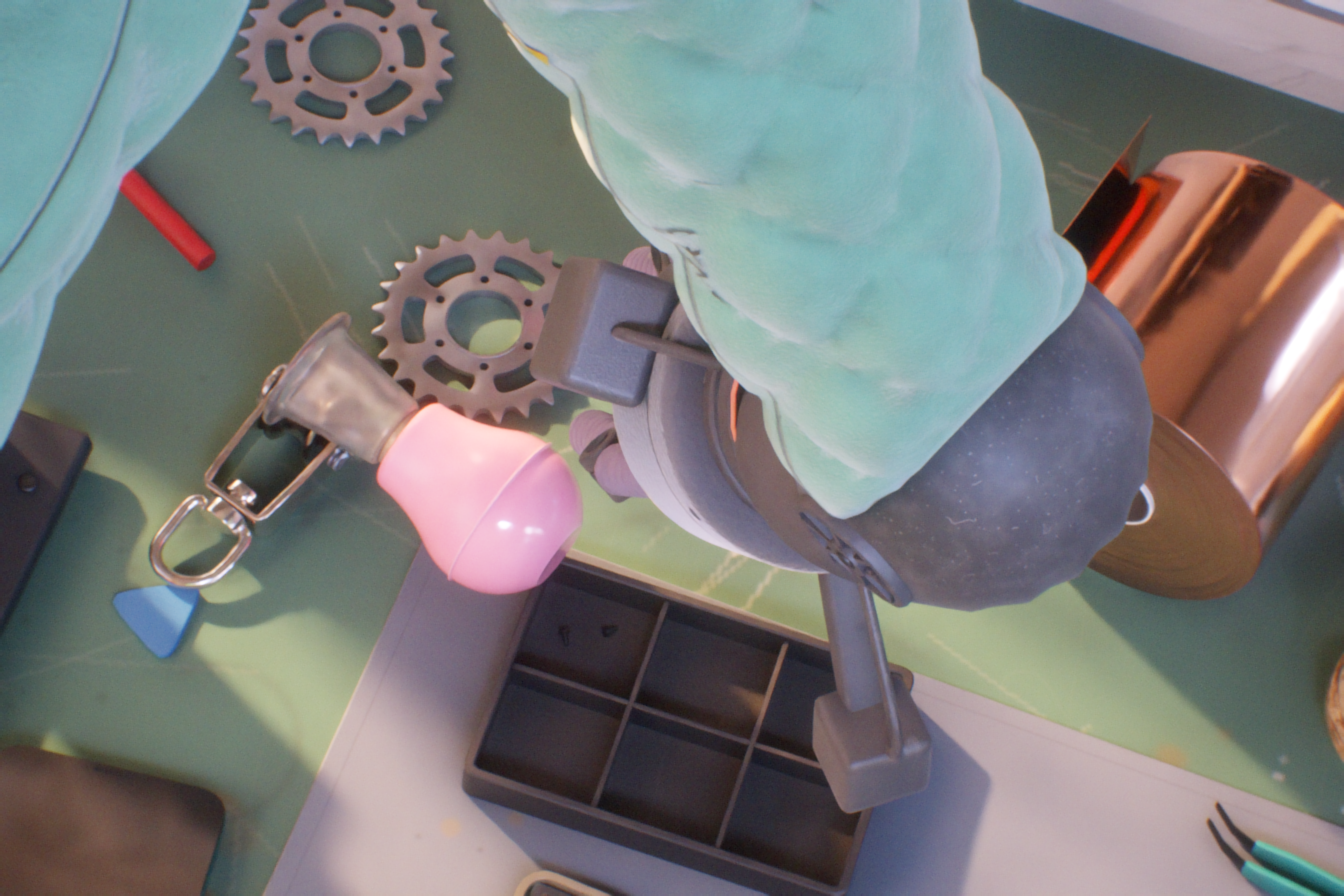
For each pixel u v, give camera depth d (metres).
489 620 1.165
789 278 0.680
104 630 1.153
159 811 1.118
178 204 1.230
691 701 1.156
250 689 1.148
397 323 1.211
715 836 1.135
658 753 1.146
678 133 0.638
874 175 0.660
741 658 1.165
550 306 0.924
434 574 1.171
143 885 1.106
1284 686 1.184
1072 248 0.757
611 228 1.242
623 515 1.190
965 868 1.140
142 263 1.218
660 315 0.899
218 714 1.143
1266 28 1.262
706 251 0.682
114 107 0.483
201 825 1.117
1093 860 1.145
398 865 1.122
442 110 1.258
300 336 1.210
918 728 0.934
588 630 1.164
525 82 1.267
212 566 1.167
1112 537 0.796
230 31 0.502
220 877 1.118
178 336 1.206
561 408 1.207
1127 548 1.175
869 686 0.936
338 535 1.177
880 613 1.182
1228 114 1.289
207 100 1.251
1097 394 0.774
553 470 1.128
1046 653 1.181
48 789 1.118
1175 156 1.180
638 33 0.620
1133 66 1.295
